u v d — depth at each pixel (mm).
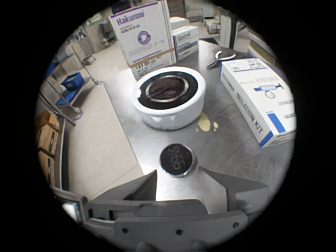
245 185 57
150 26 362
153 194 104
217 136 259
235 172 207
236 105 300
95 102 2046
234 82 286
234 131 257
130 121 342
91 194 1063
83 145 1477
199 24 4105
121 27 327
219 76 375
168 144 271
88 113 1889
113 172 1169
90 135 1562
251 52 1387
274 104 211
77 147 1478
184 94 270
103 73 2802
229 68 308
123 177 1118
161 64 480
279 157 200
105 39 4254
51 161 1068
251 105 233
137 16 324
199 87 274
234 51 486
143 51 412
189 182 214
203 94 261
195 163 233
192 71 316
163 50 443
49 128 1250
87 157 1347
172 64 503
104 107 1887
